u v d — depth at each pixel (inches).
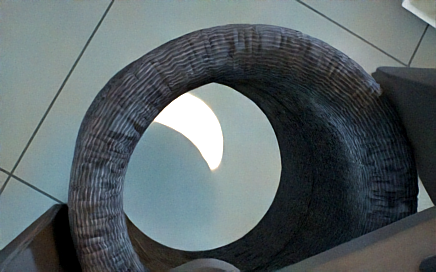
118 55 11.39
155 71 5.55
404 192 5.86
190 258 8.10
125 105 5.53
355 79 5.76
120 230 5.71
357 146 5.97
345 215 6.39
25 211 10.91
